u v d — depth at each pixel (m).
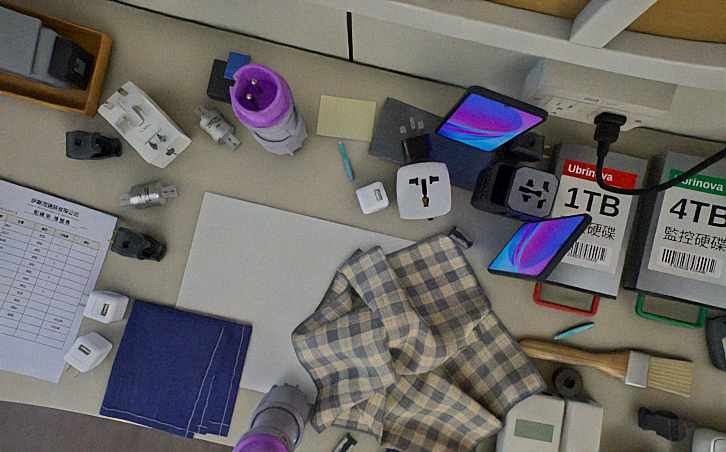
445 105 0.590
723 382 0.579
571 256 0.557
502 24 0.355
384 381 0.532
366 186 0.557
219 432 0.574
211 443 1.383
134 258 0.582
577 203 0.559
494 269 0.552
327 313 0.570
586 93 0.454
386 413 0.565
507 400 0.552
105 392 0.573
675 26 0.343
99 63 0.574
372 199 0.554
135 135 0.549
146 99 0.551
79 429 1.384
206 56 0.591
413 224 0.585
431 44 0.508
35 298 0.580
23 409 1.385
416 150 0.547
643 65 0.364
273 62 0.591
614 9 0.306
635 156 0.588
